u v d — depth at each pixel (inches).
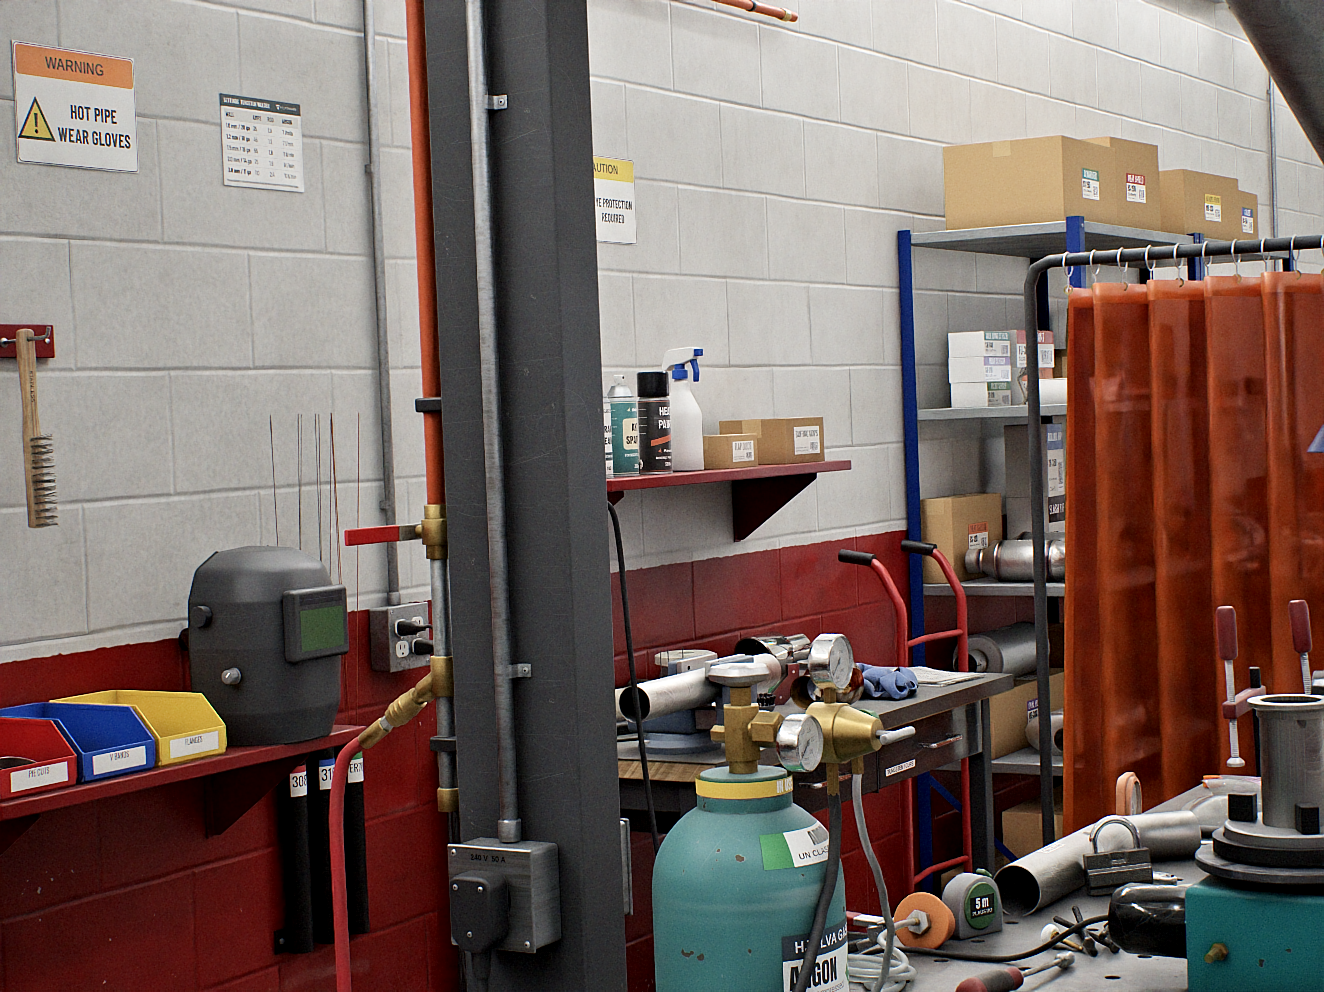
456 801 99.49
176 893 143.26
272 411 151.63
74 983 135.83
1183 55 311.09
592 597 95.48
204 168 146.42
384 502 160.84
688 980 80.36
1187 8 312.82
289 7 153.70
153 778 127.93
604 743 96.09
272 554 138.33
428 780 165.45
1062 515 251.13
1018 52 261.62
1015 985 93.32
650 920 191.02
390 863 161.56
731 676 81.50
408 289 164.31
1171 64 306.81
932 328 240.54
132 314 140.75
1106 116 285.53
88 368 137.54
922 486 237.84
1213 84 321.98
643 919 190.08
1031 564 229.63
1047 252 253.79
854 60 225.87
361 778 156.05
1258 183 339.39
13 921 131.88
